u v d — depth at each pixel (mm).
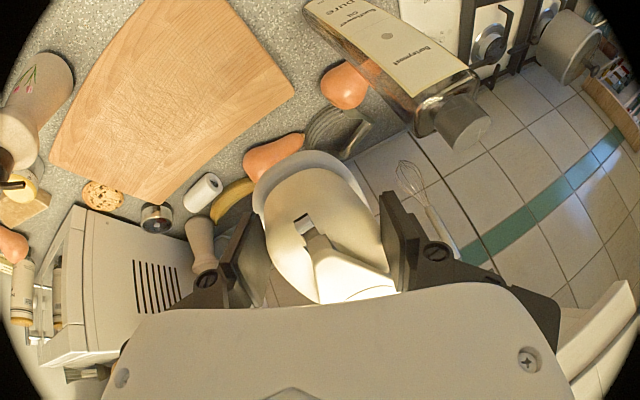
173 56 197
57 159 196
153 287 381
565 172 374
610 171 316
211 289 74
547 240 356
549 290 325
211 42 205
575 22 218
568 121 394
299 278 113
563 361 97
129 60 171
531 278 349
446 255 72
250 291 92
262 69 264
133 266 357
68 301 202
